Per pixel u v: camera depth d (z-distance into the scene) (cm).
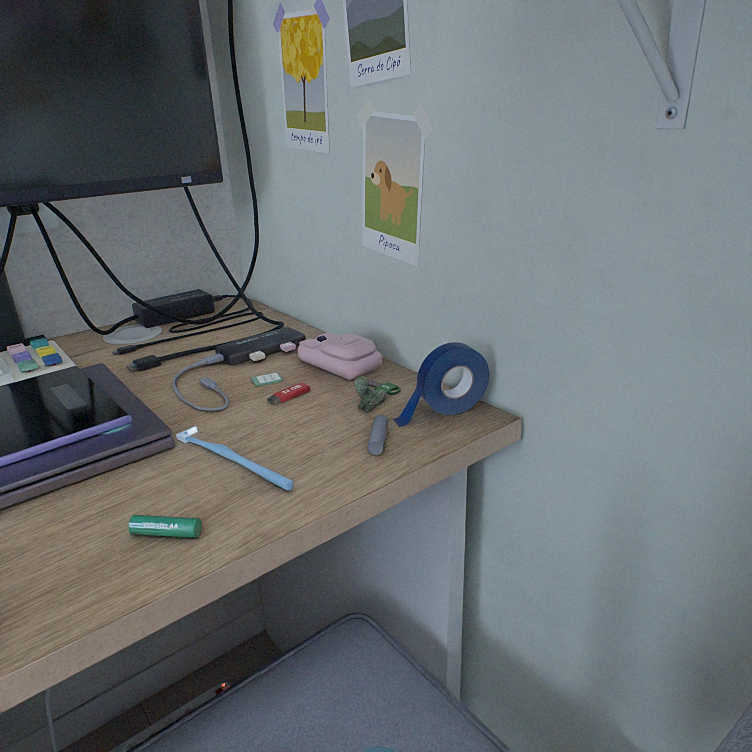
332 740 57.0
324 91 69.0
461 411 59.1
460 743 56.6
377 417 56.2
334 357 67.7
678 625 51.7
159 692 115.8
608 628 58.2
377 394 61.0
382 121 62.8
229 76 85.2
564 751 69.1
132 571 40.4
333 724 58.4
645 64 40.8
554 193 49.2
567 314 51.6
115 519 45.7
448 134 56.3
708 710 51.8
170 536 43.2
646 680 56.3
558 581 61.9
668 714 55.4
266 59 76.6
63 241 82.2
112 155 67.1
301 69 71.2
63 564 41.3
